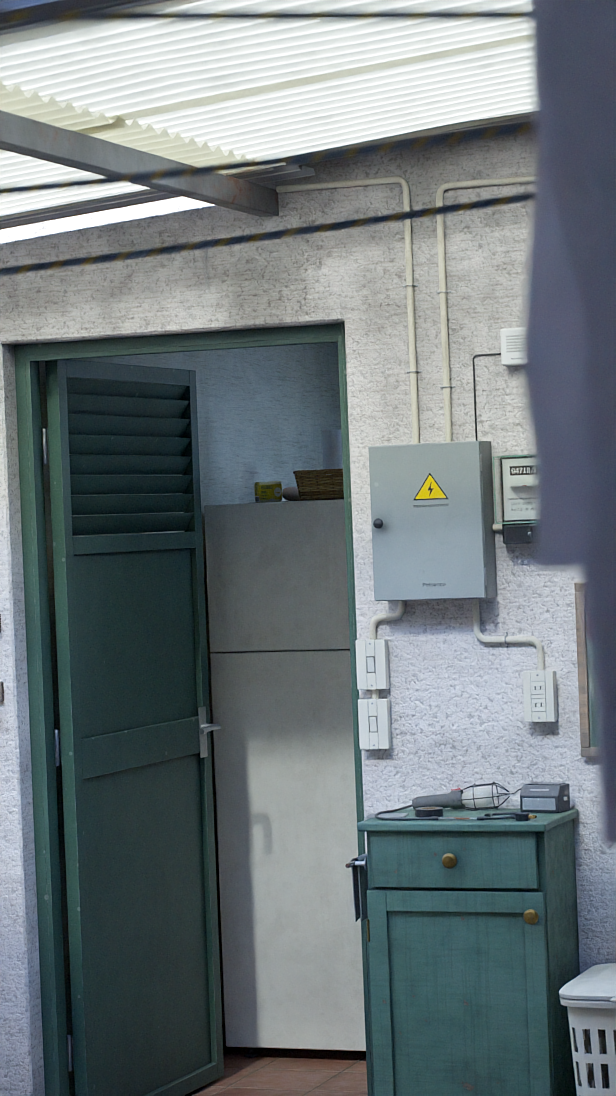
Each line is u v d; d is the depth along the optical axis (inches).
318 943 304.55
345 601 302.34
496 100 226.88
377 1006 237.91
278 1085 293.31
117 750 275.57
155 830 284.77
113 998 274.43
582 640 240.89
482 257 244.21
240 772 307.29
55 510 266.57
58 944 265.10
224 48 193.12
